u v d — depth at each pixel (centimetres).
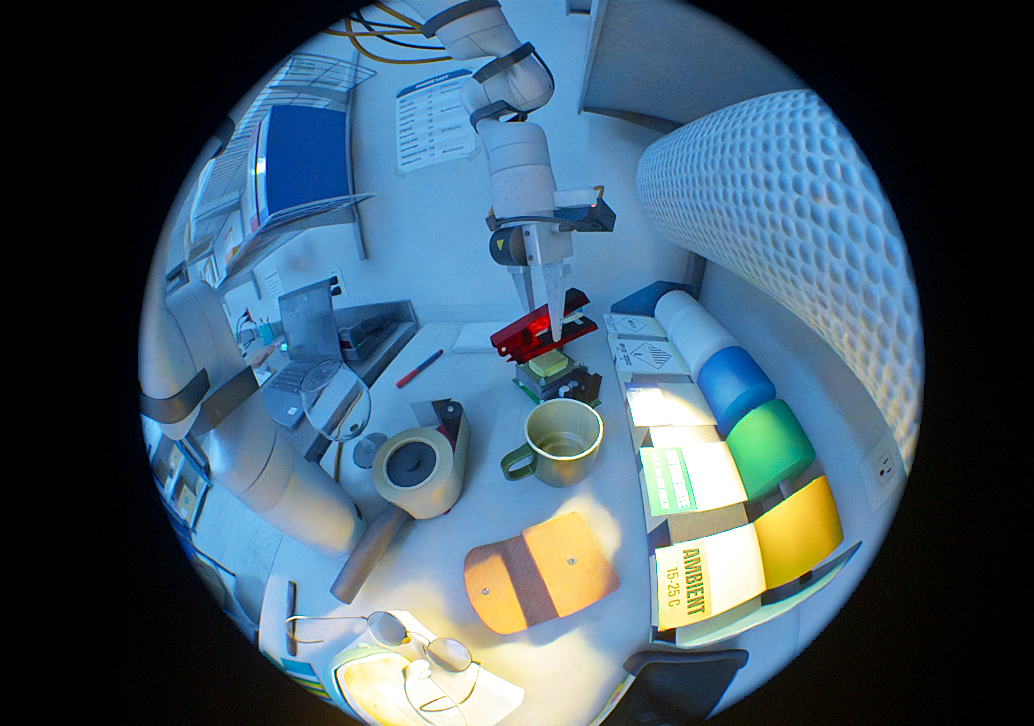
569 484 25.2
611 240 51.2
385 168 42.1
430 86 27.7
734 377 22.8
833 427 12.1
